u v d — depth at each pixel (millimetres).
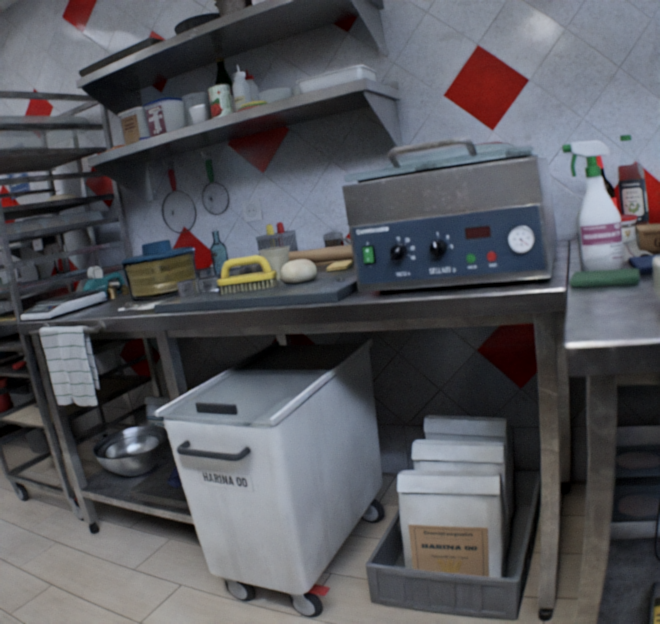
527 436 1798
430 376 1927
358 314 1180
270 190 2076
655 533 992
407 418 2003
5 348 1989
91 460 2636
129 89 2223
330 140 1920
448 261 1099
